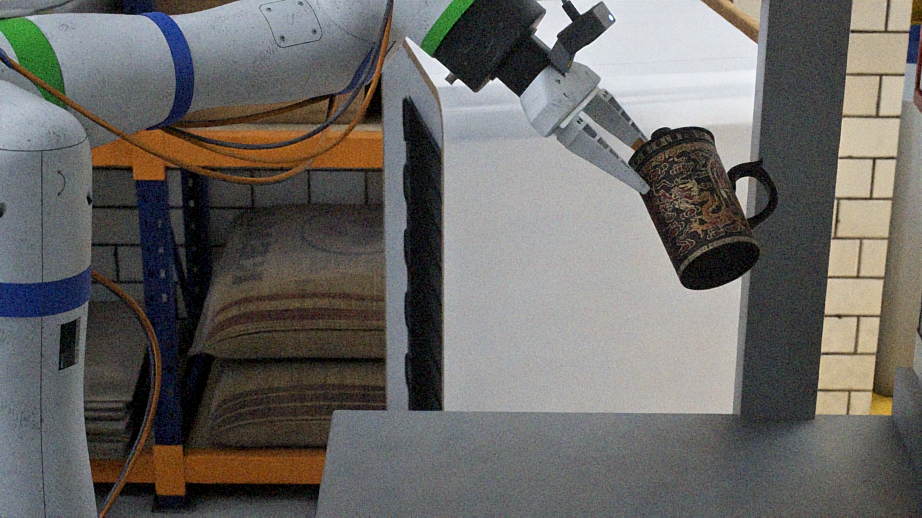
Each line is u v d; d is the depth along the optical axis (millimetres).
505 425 1983
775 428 1979
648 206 1604
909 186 3780
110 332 3732
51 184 1304
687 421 1993
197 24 1599
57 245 1323
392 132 2911
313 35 1650
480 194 2408
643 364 2558
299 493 3591
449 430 1972
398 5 1600
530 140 2392
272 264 3411
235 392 3447
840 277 3726
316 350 3416
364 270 3392
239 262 3427
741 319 1991
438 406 2704
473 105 2379
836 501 1831
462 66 1606
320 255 3440
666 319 2538
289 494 3587
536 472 1885
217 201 3838
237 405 3450
